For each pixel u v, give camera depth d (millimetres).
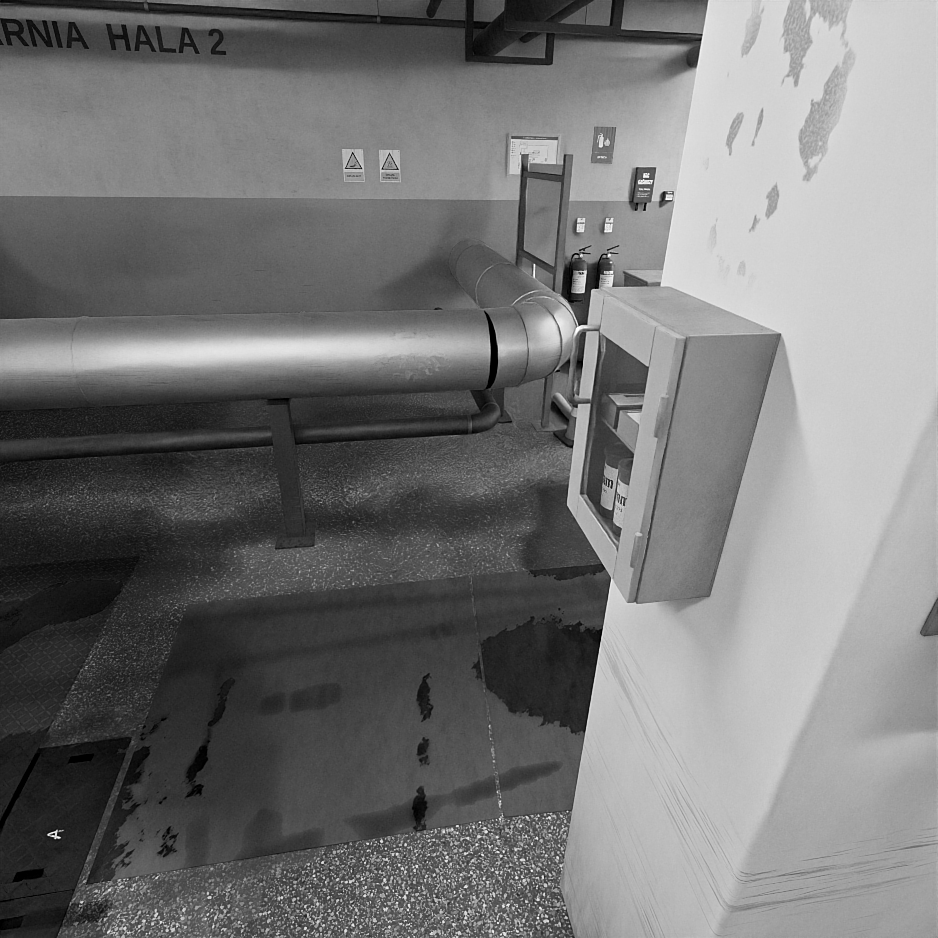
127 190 4675
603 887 1319
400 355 2703
